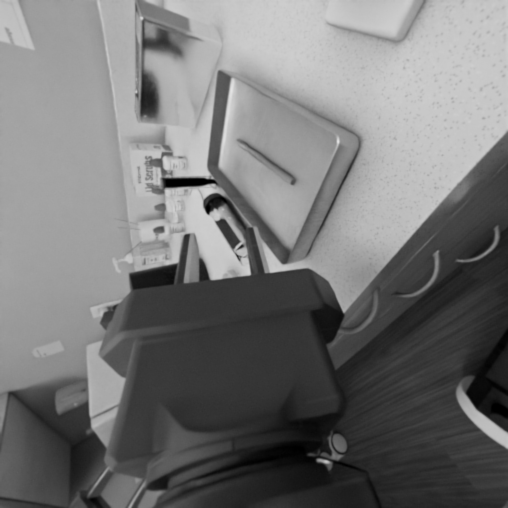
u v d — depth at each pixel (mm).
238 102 276
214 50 294
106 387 845
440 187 130
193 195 476
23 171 510
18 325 764
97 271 774
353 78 160
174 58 289
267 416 76
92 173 575
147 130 553
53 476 1248
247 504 62
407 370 1106
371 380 1285
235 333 102
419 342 1039
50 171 532
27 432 1044
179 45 277
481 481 954
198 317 104
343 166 167
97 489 452
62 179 553
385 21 129
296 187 219
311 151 197
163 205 517
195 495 64
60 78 447
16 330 773
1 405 917
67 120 489
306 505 55
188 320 103
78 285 773
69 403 850
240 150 290
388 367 1185
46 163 519
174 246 692
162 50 277
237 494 63
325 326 123
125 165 580
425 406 1068
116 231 712
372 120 154
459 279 880
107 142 548
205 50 291
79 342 962
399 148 144
